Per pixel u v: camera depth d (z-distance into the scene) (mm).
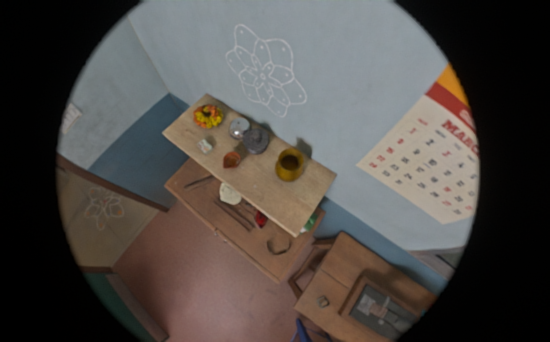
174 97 1091
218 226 917
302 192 590
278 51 381
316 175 612
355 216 782
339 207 817
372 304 732
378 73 287
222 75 586
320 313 852
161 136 1216
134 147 1078
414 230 565
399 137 353
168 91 1060
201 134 678
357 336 799
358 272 924
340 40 284
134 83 858
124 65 761
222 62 531
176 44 600
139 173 1226
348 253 963
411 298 855
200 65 618
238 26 387
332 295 884
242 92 594
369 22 234
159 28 577
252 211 945
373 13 220
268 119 623
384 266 930
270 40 368
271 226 916
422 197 431
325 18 269
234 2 339
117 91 806
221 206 952
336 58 314
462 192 331
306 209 569
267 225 918
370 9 218
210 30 448
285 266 845
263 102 565
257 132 587
